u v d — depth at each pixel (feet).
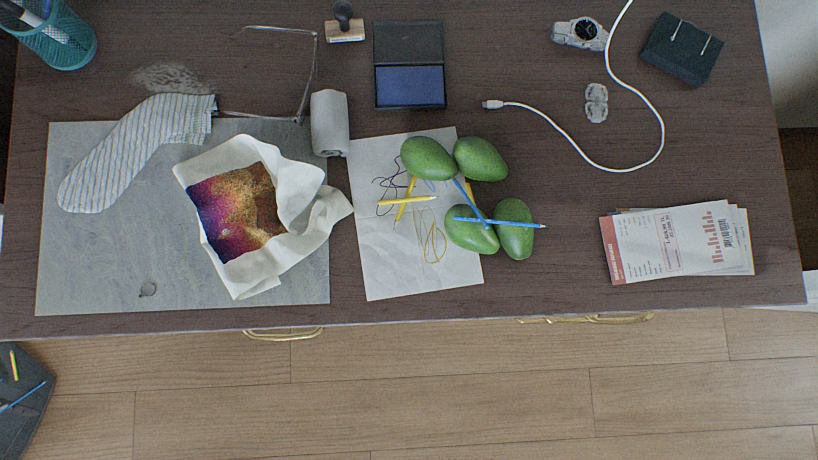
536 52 2.545
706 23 2.618
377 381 4.647
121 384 4.538
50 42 2.204
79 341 4.583
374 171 2.396
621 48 2.571
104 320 2.227
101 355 4.572
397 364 4.681
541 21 2.575
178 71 2.438
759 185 2.480
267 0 2.523
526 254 2.273
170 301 2.244
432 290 2.314
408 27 2.524
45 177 2.311
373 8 2.543
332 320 2.274
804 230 5.091
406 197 2.358
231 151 2.360
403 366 4.680
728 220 2.422
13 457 4.312
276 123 2.406
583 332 4.812
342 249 2.330
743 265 2.383
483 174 2.291
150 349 4.600
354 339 4.701
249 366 4.616
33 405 4.372
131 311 2.229
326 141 2.247
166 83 2.425
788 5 2.982
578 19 2.451
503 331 4.778
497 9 2.575
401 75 2.440
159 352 4.600
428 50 2.508
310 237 2.299
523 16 2.575
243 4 2.514
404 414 4.609
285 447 4.513
